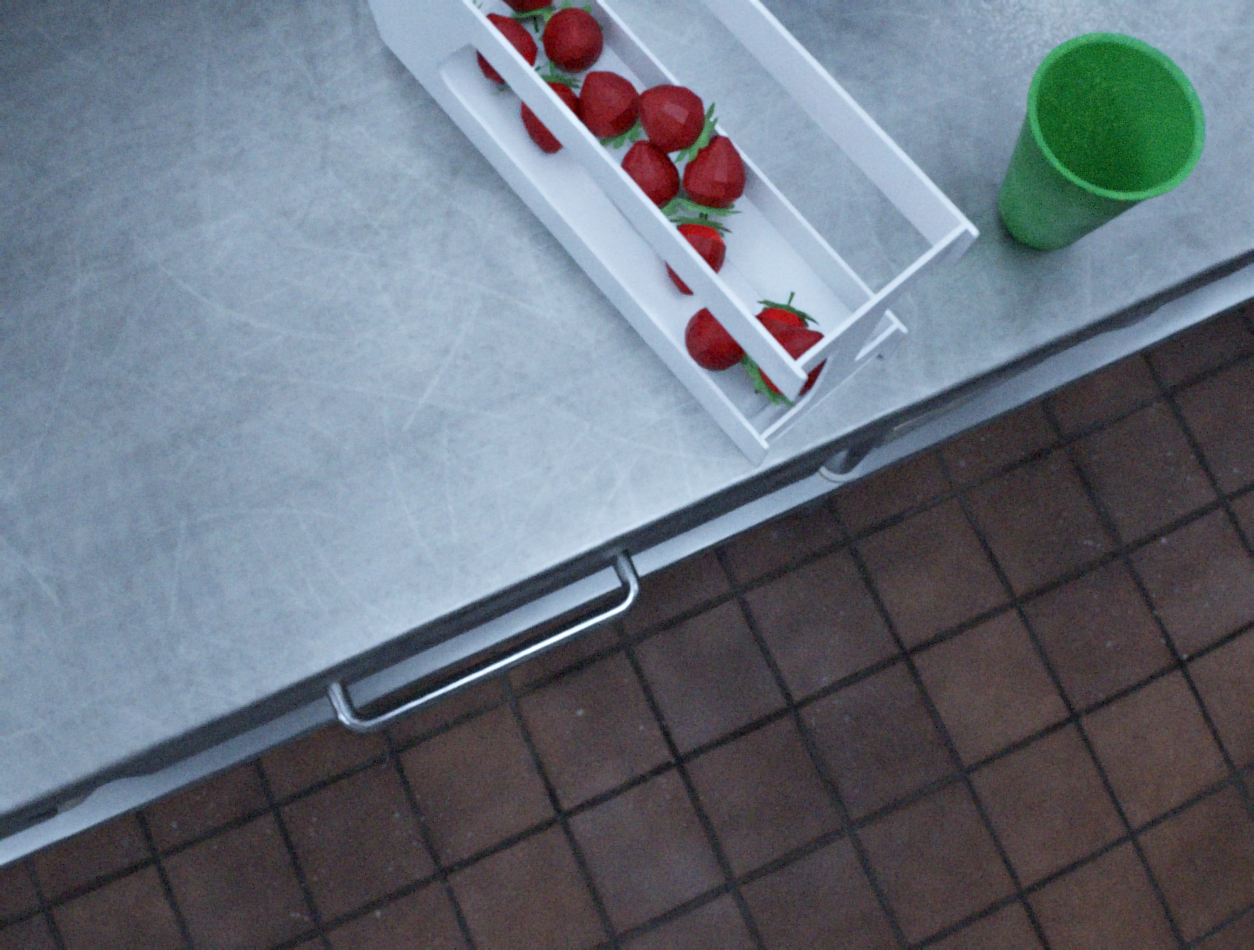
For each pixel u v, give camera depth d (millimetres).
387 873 1424
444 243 623
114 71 645
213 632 580
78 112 639
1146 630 1484
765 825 1435
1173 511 1515
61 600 584
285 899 1417
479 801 1441
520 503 594
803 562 1502
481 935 1409
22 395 606
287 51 646
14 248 623
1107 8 653
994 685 1470
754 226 612
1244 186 630
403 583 585
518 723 1460
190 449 600
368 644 579
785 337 541
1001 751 1453
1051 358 1298
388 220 626
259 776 1448
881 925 1411
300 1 653
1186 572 1499
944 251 464
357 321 614
